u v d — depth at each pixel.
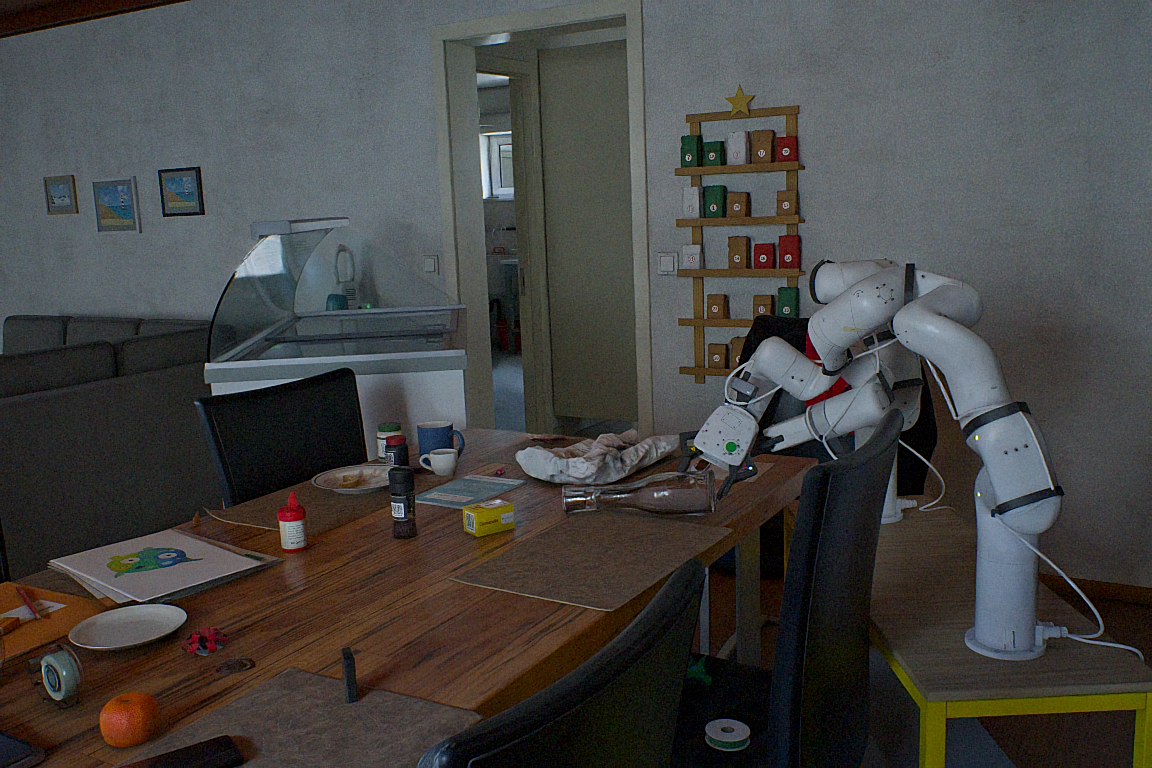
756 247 3.782
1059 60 3.248
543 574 1.666
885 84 3.523
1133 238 3.226
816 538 1.449
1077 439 3.402
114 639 1.459
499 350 9.994
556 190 5.786
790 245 3.717
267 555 1.808
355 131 4.712
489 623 1.482
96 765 1.134
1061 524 3.470
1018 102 3.326
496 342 10.523
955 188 3.465
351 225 4.815
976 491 1.710
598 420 6.513
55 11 5.477
